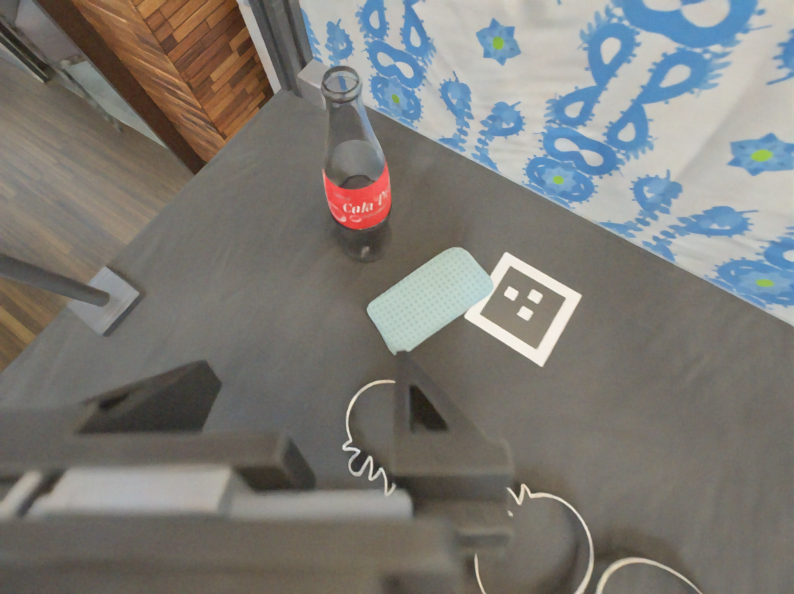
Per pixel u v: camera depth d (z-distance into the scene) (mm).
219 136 970
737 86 225
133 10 659
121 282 382
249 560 58
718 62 221
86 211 1312
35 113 1478
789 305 334
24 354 373
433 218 405
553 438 327
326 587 57
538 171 381
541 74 293
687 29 217
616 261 379
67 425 85
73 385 360
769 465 313
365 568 57
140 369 363
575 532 303
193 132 1073
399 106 426
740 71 219
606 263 379
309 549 58
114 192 1334
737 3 196
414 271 369
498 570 296
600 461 319
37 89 1521
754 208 281
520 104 327
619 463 318
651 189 320
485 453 91
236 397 350
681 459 317
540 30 266
